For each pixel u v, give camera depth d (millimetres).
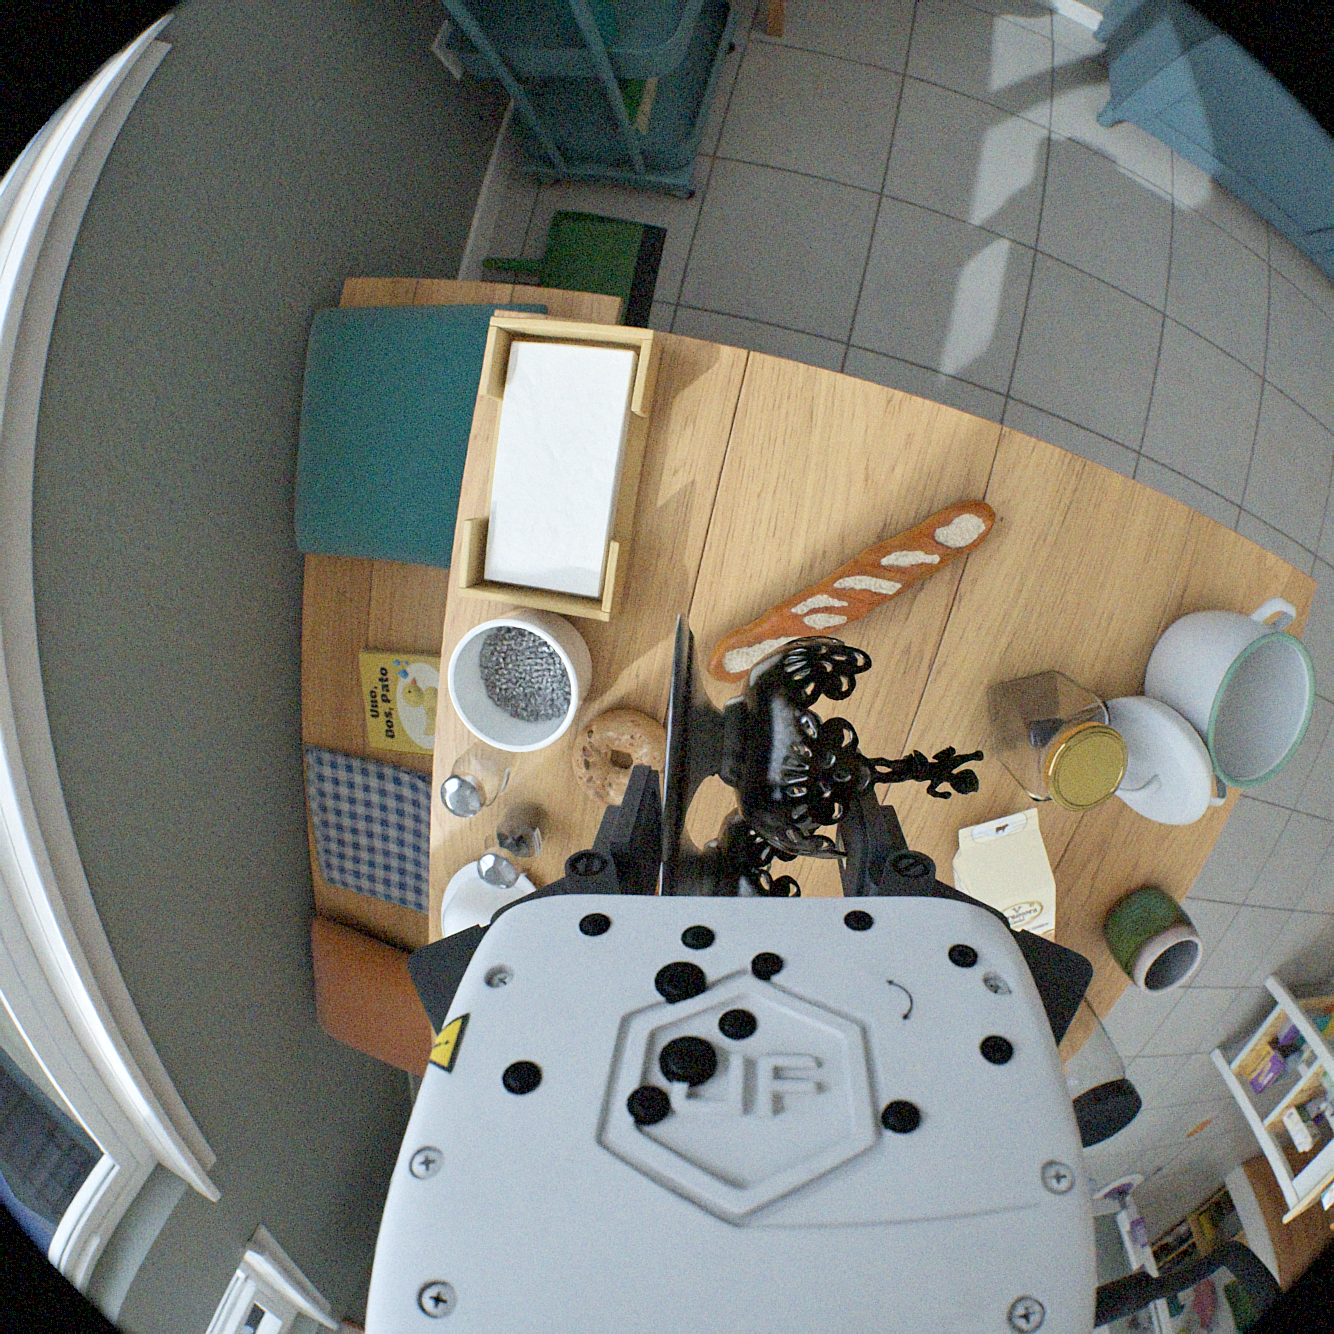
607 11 485
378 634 816
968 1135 62
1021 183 883
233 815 762
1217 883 1332
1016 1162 58
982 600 450
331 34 385
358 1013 961
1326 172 360
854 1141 64
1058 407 1031
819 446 427
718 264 1015
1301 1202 713
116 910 525
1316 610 1068
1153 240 871
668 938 101
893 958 93
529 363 396
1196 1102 1669
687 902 109
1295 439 950
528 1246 53
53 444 345
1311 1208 1255
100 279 318
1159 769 390
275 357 620
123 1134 528
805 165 929
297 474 682
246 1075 811
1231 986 1453
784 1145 65
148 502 496
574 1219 56
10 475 298
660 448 438
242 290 515
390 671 812
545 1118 70
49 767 409
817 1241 52
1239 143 529
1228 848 1295
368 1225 1394
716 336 1061
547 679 492
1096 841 507
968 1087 69
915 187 920
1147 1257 1524
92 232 276
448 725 525
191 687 636
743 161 939
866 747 497
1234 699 441
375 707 833
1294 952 1399
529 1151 65
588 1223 56
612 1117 70
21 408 285
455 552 476
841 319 1029
